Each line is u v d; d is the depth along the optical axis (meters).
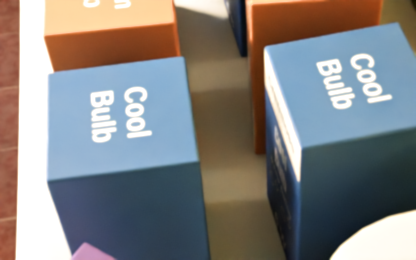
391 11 0.551
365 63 0.363
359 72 0.360
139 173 0.334
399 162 0.354
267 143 0.420
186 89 0.360
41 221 0.459
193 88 0.518
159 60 0.372
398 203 0.377
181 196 0.349
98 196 0.343
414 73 0.357
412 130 0.339
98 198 0.344
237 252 0.438
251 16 0.399
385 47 0.368
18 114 2.579
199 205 0.356
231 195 0.462
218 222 0.451
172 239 0.373
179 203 0.353
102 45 0.395
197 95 0.513
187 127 0.345
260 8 0.395
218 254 0.438
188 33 0.550
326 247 0.394
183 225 0.366
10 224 2.313
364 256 0.320
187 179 0.341
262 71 0.427
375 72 0.359
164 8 0.395
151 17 0.391
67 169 0.335
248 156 0.480
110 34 0.390
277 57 0.369
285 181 0.386
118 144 0.342
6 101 2.618
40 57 0.544
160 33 0.393
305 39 0.375
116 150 0.340
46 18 0.395
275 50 0.372
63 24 0.392
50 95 0.362
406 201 0.377
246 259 0.435
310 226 0.378
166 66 0.369
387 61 0.363
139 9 0.395
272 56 0.369
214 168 0.476
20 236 0.454
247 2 0.440
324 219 0.376
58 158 0.339
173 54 0.404
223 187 0.466
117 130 0.347
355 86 0.354
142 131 0.345
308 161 0.341
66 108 0.357
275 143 0.394
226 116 0.501
